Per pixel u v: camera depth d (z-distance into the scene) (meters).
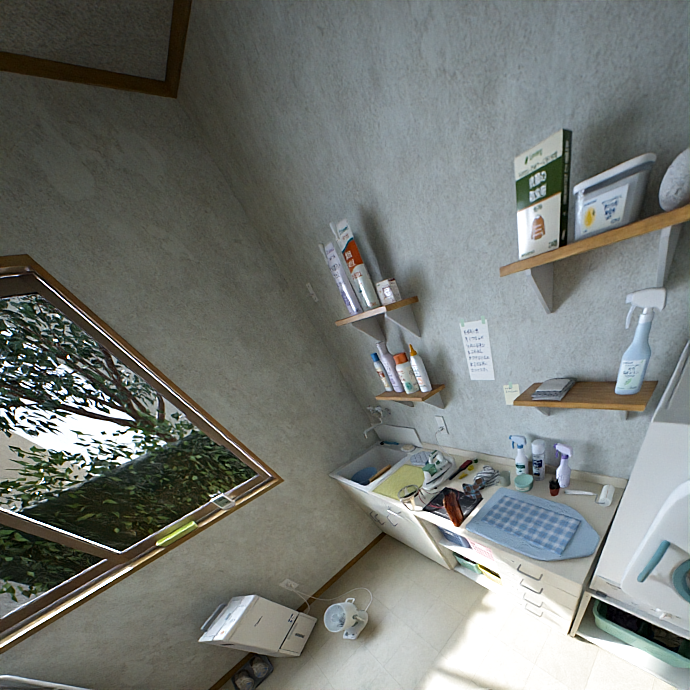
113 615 1.212
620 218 0.472
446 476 1.392
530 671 1.366
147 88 0.866
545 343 0.816
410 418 1.599
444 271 0.830
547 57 0.457
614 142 0.482
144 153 0.904
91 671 1.215
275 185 0.948
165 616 1.365
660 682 1.212
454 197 0.677
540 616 1.303
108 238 0.902
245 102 0.797
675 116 0.431
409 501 1.334
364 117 0.661
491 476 1.307
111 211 0.891
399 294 0.907
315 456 1.708
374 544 2.387
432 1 0.482
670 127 0.440
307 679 1.612
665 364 0.682
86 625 1.156
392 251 0.879
